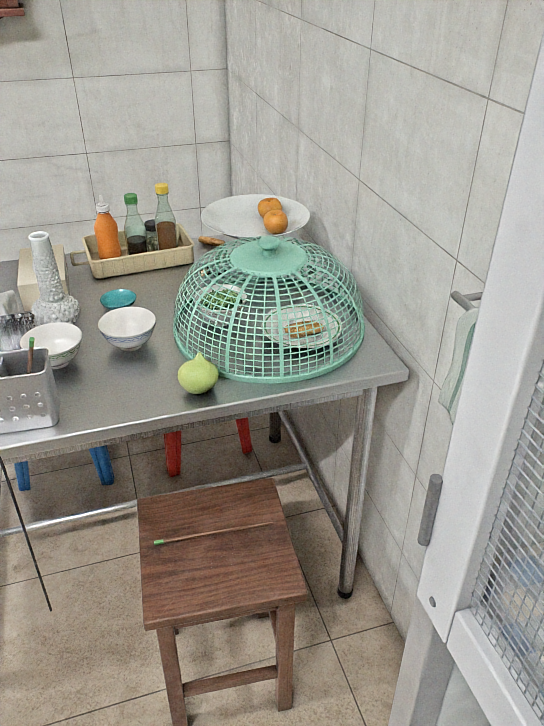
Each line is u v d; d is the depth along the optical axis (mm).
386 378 1219
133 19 2113
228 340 1167
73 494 1969
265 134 1962
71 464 2075
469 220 996
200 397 1157
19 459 1125
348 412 1670
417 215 1148
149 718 1430
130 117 2277
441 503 334
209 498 1357
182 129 2352
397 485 1443
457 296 942
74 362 1248
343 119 1387
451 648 354
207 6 2154
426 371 1216
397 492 1450
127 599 1672
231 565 1219
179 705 1335
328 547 1803
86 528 1862
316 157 1580
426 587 370
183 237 1650
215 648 1561
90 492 1976
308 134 1607
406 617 1529
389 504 1508
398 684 499
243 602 1155
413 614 445
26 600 1672
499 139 895
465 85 949
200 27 2182
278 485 1996
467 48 931
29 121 2192
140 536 1277
